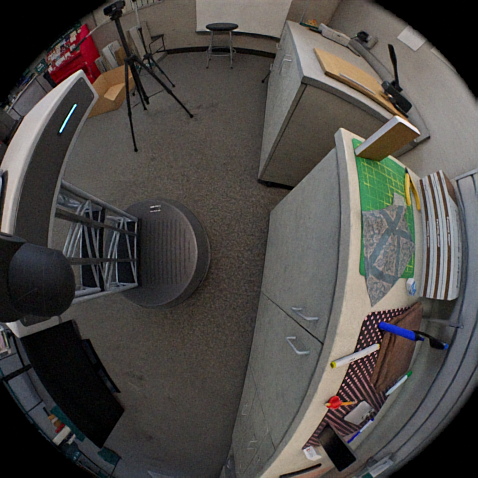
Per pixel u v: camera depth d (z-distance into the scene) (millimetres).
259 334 838
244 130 1190
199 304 1053
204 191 1118
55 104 65
